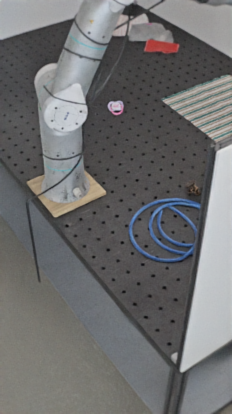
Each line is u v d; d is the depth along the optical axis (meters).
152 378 1.883
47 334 2.286
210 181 0.901
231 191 0.940
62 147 1.616
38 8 2.653
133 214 1.726
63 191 1.732
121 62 2.440
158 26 2.675
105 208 1.746
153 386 1.860
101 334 2.021
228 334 1.350
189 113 2.137
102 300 2.136
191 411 1.786
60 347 2.240
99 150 1.965
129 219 1.710
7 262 2.579
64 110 1.451
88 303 2.126
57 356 2.208
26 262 2.580
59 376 2.139
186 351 1.254
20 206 2.526
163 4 2.750
